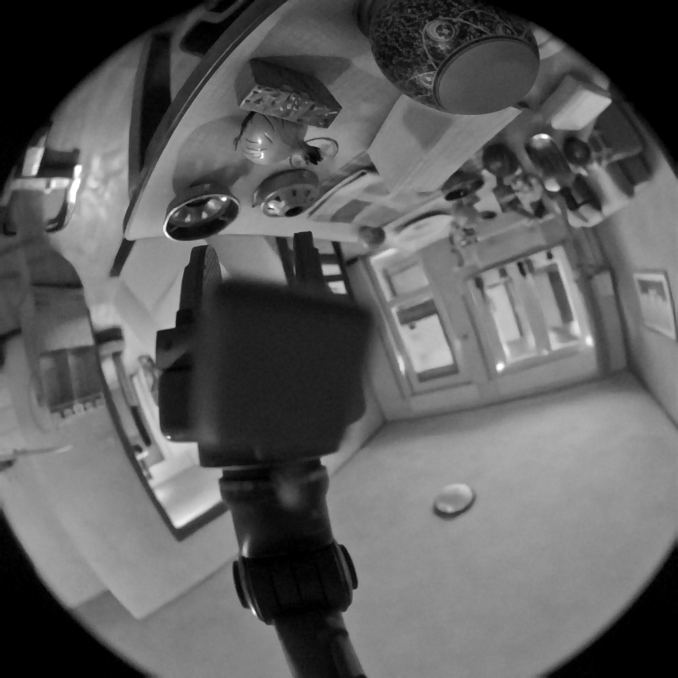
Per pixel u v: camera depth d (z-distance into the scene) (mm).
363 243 699
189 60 403
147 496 1607
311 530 101
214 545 1861
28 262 698
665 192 552
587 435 1691
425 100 138
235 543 2012
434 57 91
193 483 4328
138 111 256
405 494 2240
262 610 81
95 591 1195
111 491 1392
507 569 1028
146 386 4797
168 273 1141
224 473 111
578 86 150
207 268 138
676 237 626
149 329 1475
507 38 62
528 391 2942
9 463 911
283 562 98
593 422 1783
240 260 1116
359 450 3612
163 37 257
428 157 269
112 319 2038
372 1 86
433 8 59
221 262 1026
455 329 3304
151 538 1485
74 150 441
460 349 3430
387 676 623
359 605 1177
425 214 732
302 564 99
